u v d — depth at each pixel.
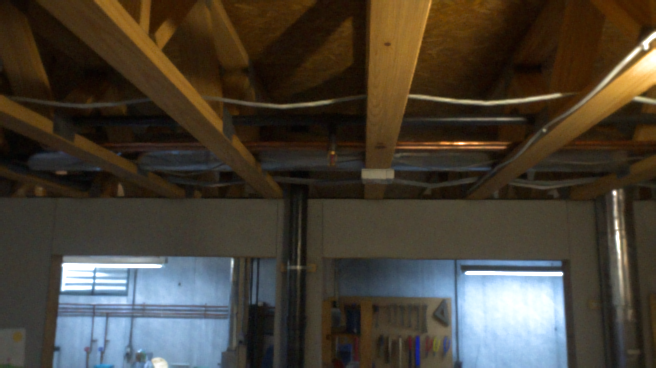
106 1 0.847
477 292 5.615
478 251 2.645
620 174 2.130
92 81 1.898
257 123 1.660
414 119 1.627
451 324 5.554
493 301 5.591
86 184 2.676
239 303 5.025
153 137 2.163
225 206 2.755
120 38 0.938
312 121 1.646
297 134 2.144
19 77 1.515
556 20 1.534
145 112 2.438
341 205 2.722
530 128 2.745
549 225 2.646
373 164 1.921
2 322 2.722
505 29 1.678
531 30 1.647
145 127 2.823
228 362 5.015
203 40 1.429
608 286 2.462
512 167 1.939
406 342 5.550
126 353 5.641
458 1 1.514
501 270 4.988
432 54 1.869
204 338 5.698
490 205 2.679
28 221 2.802
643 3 1.094
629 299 2.408
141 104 2.327
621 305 2.411
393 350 5.544
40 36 1.771
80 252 2.759
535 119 1.604
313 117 1.646
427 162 2.093
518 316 5.552
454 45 1.796
